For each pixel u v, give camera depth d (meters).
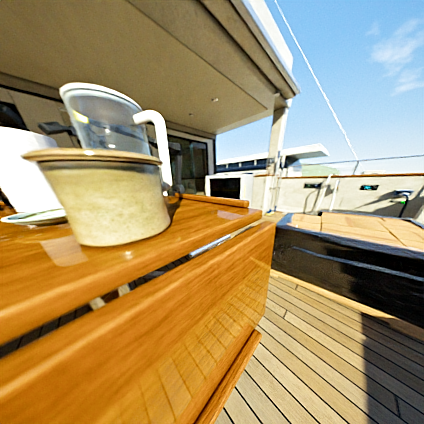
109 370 0.082
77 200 0.105
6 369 0.060
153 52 0.999
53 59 1.029
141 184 0.123
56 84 1.289
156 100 1.596
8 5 0.712
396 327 0.508
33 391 0.059
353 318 0.557
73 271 0.093
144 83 1.312
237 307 0.203
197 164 3.506
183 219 0.208
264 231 0.211
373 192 1.495
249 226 1.649
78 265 0.100
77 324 0.078
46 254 0.117
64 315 0.608
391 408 0.341
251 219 0.230
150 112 0.189
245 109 1.872
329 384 0.383
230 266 0.159
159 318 0.100
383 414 0.332
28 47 0.933
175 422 0.151
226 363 0.225
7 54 0.978
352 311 0.585
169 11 0.767
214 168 3.183
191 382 0.156
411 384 0.378
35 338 0.521
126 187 0.113
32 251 0.123
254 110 1.907
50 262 0.105
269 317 0.571
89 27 0.825
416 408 0.339
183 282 0.110
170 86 1.366
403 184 1.338
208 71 1.191
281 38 1.435
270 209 2.129
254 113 1.996
